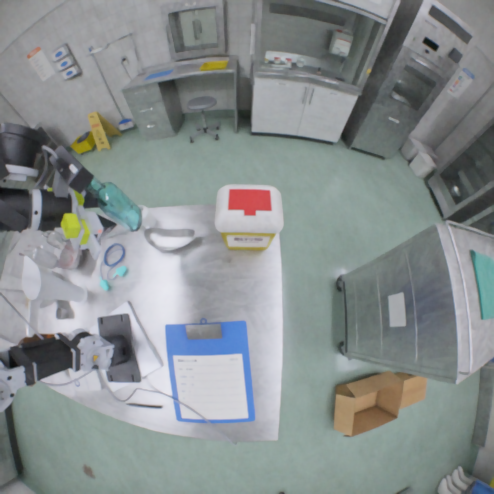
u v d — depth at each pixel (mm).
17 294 473
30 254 535
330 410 1047
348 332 1036
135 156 1845
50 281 334
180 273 519
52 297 347
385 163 1884
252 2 636
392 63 694
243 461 910
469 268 369
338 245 1471
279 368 440
